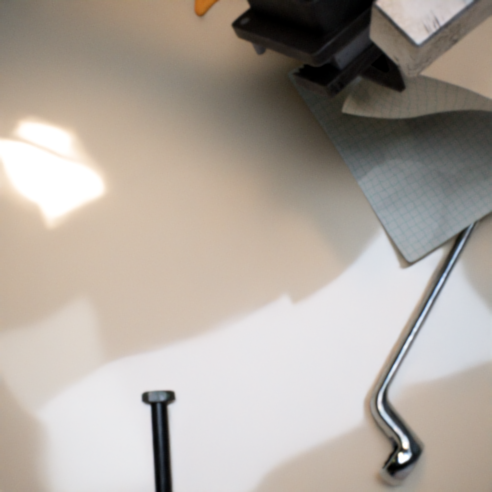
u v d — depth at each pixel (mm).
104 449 549
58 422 552
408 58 345
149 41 611
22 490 542
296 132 599
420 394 562
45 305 568
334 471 550
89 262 575
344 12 421
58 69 605
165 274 575
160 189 588
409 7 338
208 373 562
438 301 576
